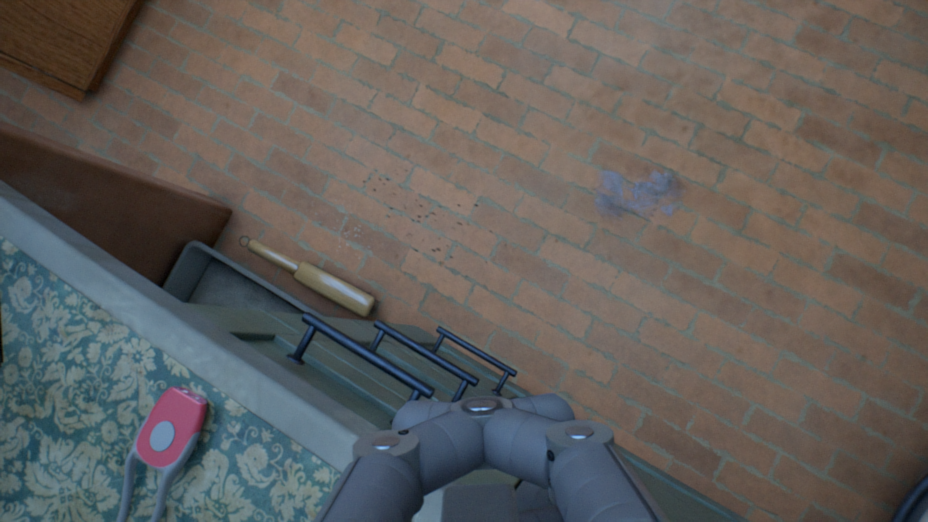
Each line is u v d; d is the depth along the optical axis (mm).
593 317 1249
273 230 1423
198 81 1518
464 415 236
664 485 996
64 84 1472
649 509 168
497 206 1321
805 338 1164
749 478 1152
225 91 1498
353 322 933
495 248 1310
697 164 1247
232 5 1527
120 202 1155
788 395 1157
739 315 1193
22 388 466
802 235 1189
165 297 481
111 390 449
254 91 1482
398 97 1402
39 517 448
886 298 1143
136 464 425
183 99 1520
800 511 1126
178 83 1530
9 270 483
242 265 1427
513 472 227
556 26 1347
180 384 438
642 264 1243
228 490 420
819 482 1126
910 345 1124
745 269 1202
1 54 1315
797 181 1204
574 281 1266
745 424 1166
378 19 1439
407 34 1418
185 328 446
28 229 485
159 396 440
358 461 205
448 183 1351
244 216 1443
